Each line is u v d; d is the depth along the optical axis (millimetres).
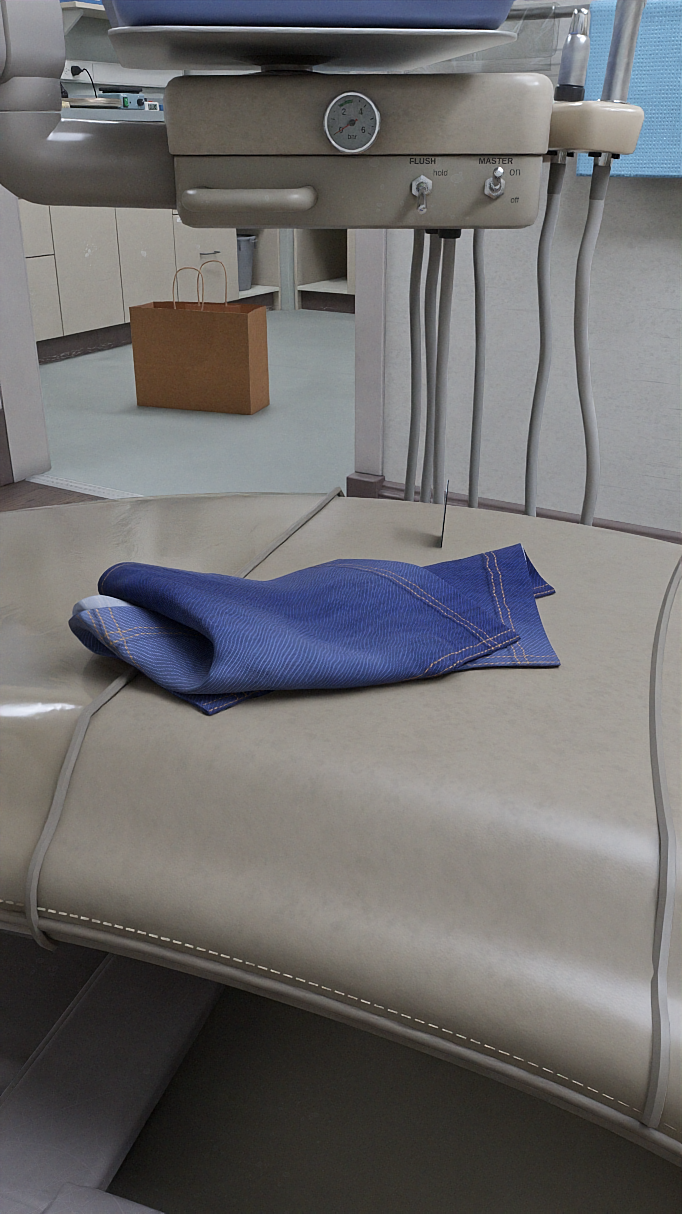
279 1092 604
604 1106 366
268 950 406
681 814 411
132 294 4223
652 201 1574
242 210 647
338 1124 573
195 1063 642
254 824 426
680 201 1554
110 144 720
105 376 3746
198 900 418
